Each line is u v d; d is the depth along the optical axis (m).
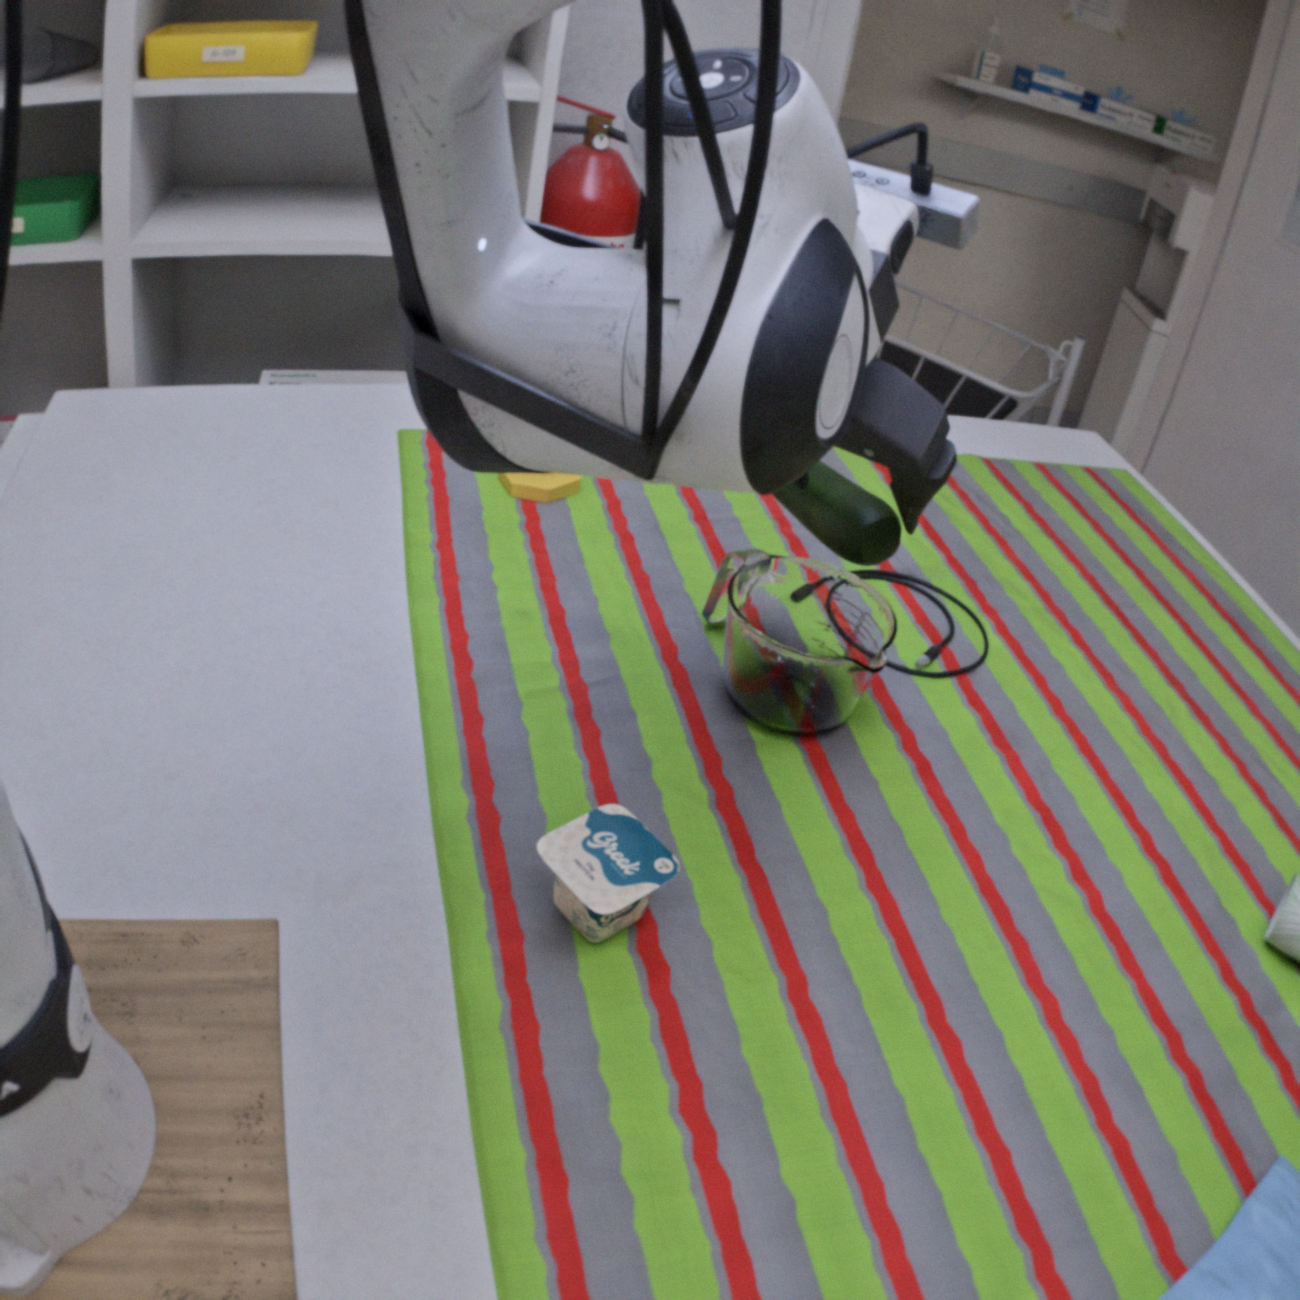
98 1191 0.416
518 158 1.330
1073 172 2.993
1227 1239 0.492
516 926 0.625
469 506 0.977
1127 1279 0.478
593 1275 0.462
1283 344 1.668
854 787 0.762
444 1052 0.551
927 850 0.723
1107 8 2.662
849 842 0.719
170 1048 0.508
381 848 0.655
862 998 0.618
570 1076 0.551
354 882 0.630
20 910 0.345
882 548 0.692
